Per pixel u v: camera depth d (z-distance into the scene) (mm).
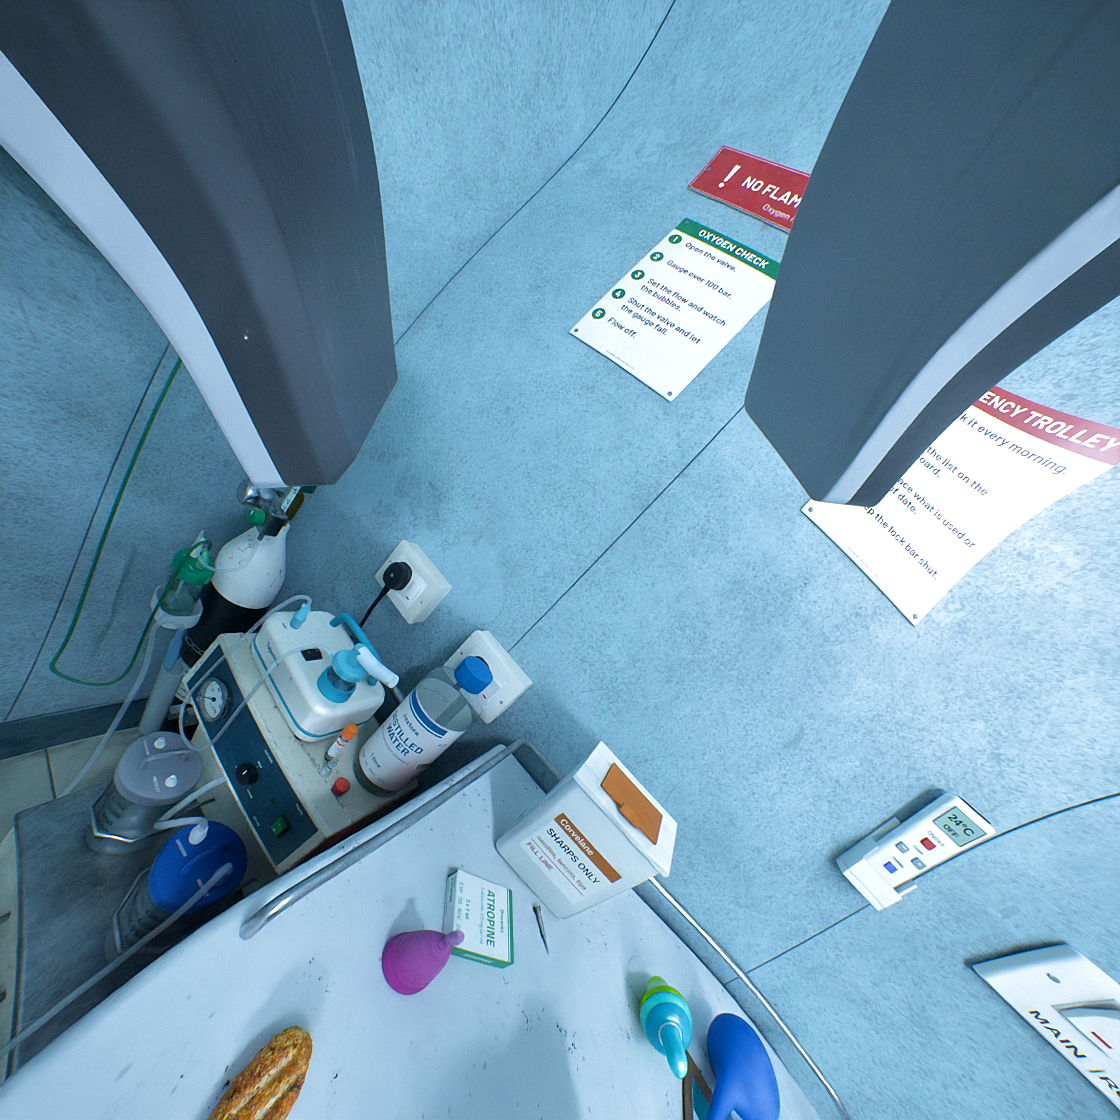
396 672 700
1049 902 360
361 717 565
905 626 422
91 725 812
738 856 481
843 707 447
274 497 631
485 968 286
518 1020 265
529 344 634
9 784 713
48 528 510
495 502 642
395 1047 208
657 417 553
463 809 430
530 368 631
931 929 390
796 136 480
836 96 465
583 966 346
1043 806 361
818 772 453
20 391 408
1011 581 377
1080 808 354
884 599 434
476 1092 217
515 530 627
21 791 715
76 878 471
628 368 567
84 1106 149
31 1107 145
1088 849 352
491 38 451
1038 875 363
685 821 513
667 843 378
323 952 222
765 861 467
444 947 235
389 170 480
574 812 374
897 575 425
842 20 471
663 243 549
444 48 430
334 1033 195
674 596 537
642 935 435
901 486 425
